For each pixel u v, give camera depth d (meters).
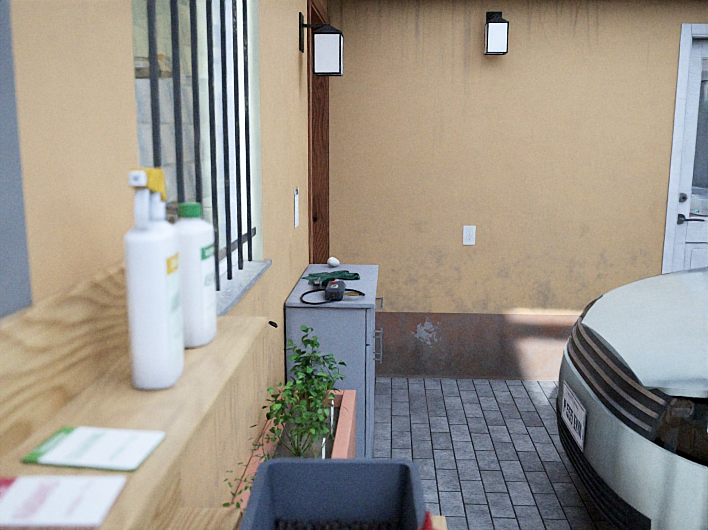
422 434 3.515
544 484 3.011
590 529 2.664
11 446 0.662
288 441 2.140
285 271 2.550
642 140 3.997
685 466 1.862
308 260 3.258
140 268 0.786
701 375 1.971
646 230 4.091
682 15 3.860
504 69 3.967
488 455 3.285
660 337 2.284
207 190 2.415
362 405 2.567
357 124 4.069
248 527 0.962
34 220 0.746
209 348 0.978
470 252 4.172
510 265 4.174
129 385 0.833
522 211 4.110
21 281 0.721
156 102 1.153
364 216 4.167
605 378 2.291
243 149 2.038
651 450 1.960
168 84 2.355
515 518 2.750
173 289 0.821
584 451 2.356
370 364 2.540
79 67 0.847
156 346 0.804
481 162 4.071
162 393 0.808
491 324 4.244
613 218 4.089
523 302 4.211
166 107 2.370
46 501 0.561
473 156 4.067
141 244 0.781
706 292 2.609
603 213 4.087
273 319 2.301
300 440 2.034
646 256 4.119
